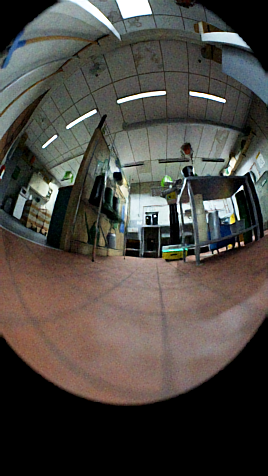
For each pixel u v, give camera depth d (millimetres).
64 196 1514
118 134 2766
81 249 1286
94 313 141
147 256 3283
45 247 667
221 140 2072
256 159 982
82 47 409
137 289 333
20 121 826
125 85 1642
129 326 116
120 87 1684
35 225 1749
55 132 2559
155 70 1279
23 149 2544
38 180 3493
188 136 2427
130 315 155
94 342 63
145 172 4028
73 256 845
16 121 631
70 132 2651
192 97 1518
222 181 932
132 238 3151
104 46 650
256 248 232
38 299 91
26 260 212
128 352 53
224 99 1081
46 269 261
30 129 2168
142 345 66
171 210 2210
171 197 2136
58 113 2041
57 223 1322
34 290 107
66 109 1999
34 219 1749
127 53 1039
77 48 375
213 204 3155
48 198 4152
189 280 360
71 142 2982
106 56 1079
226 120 1500
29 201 1829
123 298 245
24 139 1937
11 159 1457
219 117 1564
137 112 2176
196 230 824
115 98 1908
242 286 81
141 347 62
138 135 2739
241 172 1833
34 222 1741
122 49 966
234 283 126
